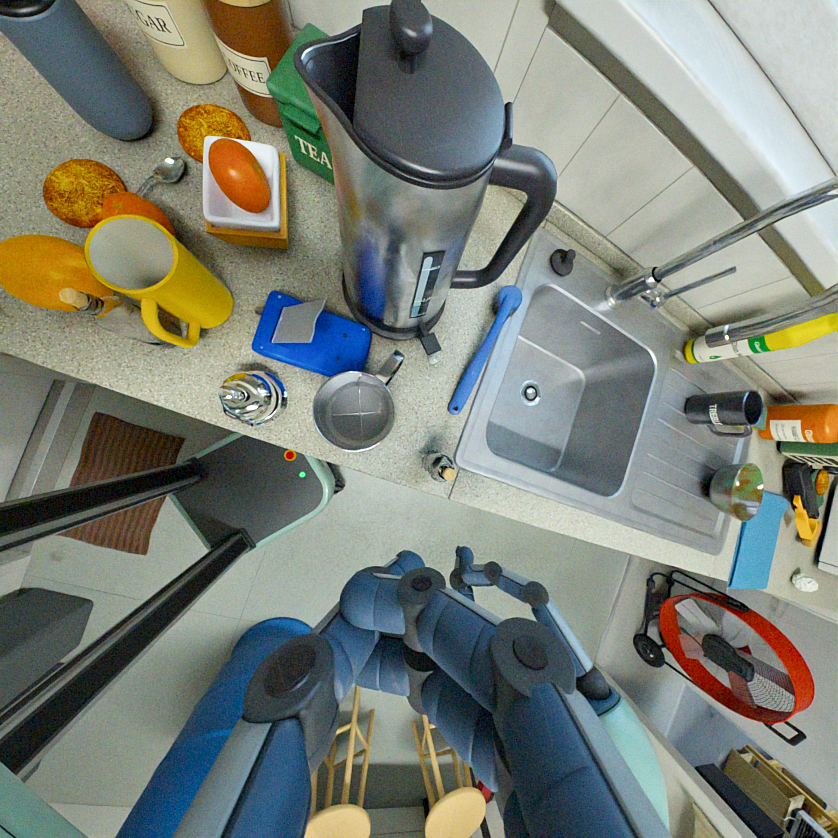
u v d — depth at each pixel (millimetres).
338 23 259
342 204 169
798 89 230
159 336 218
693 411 487
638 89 236
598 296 431
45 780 893
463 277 294
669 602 1632
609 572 1635
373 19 112
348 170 140
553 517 419
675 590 1827
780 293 363
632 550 472
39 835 154
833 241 273
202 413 288
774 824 1670
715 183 281
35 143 237
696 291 422
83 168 243
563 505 424
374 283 227
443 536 1320
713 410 453
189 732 678
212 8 198
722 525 545
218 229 257
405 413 350
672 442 499
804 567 672
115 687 960
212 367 290
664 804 91
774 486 607
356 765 1231
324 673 51
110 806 951
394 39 101
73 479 909
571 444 610
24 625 759
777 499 581
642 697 1780
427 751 1332
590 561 1587
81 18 179
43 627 778
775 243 311
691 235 342
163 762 623
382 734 1263
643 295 395
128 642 421
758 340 379
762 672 1192
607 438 524
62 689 322
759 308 401
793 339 345
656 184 303
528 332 560
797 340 343
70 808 903
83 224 247
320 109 124
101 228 188
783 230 280
